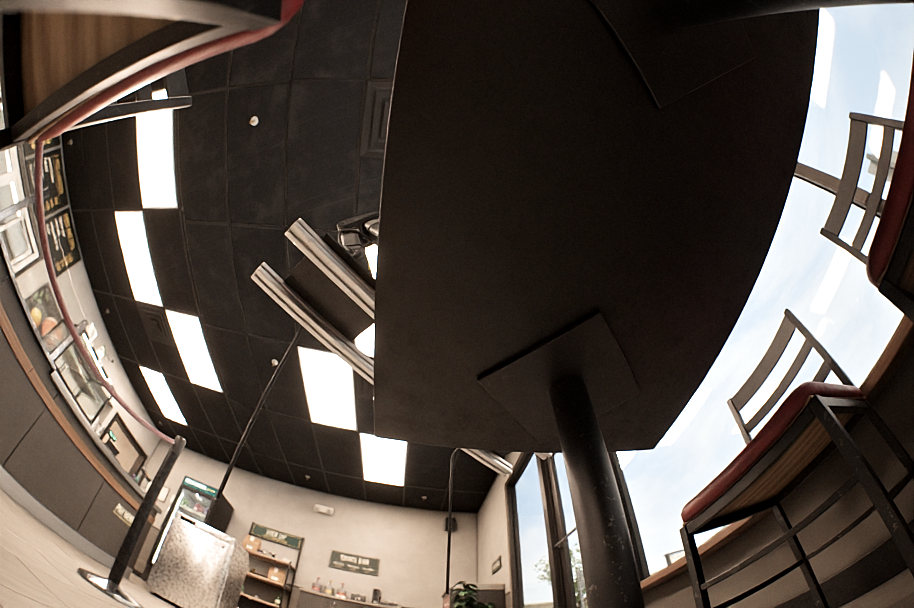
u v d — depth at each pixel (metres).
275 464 4.662
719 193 0.462
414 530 4.721
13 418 0.774
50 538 0.607
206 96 2.041
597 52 0.372
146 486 3.843
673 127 0.416
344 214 2.645
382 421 0.756
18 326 0.885
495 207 0.506
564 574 2.003
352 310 0.677
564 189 0.486
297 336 0.717
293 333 3.267
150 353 3.598
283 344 3.346
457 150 0.463
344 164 2.435
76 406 1.359
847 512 0.345
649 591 1.028
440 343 0.636
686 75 0.358
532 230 0.522
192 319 3.224
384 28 1.884
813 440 0.391
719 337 0.621
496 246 0.538
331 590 3.443
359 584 3.751
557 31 0.361
